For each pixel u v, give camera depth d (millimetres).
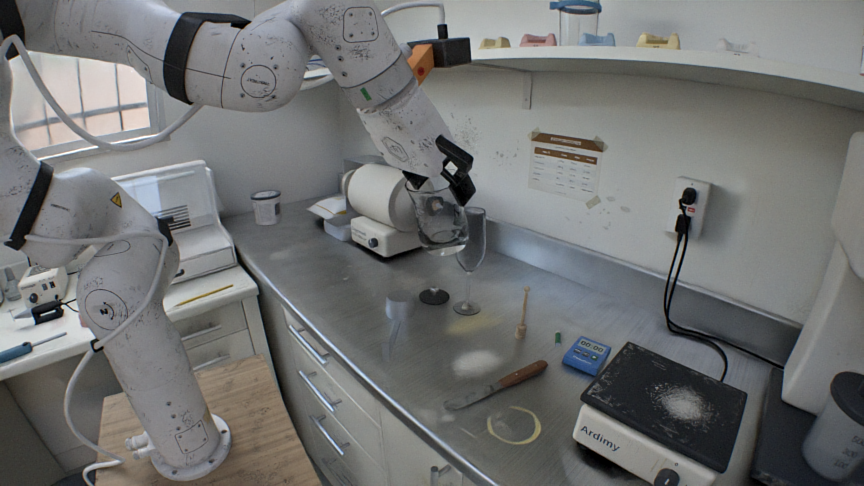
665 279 740
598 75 767
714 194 649
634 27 671
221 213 1373
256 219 1287
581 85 805
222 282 991
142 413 363
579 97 817
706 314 682
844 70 401
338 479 976
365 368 623
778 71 336
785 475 329
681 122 663
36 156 885
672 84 653
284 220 1338
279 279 914
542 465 440
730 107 581
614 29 704
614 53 494
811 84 324
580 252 888
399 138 410
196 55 251
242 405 541
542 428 500
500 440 483
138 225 399
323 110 1544
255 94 289
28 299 749
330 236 1191
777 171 544
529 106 919
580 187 881
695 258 709
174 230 1127
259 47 266
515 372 595
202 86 270
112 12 234
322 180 1646
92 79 955
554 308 805
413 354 662
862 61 294
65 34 226
